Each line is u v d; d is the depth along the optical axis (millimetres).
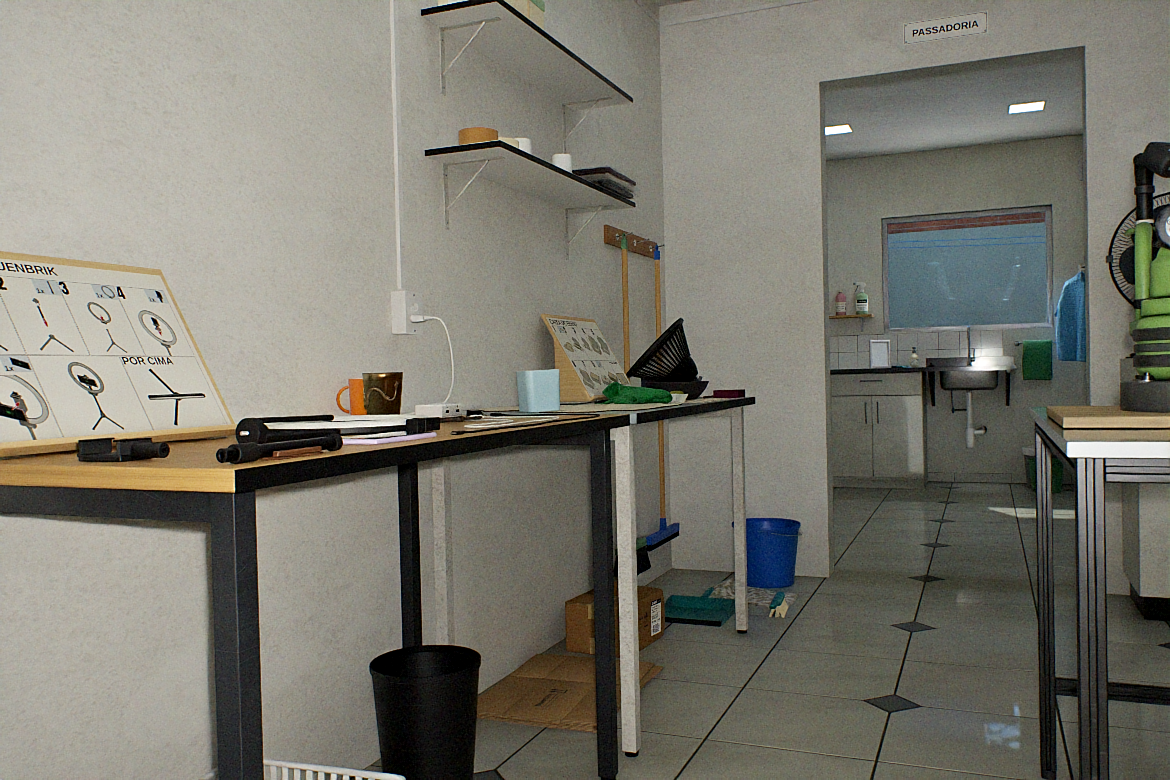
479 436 1479
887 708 2492
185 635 1705
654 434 4138
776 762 2167
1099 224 3645
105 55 1568
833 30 4005
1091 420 1343
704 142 4228
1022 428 7095
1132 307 3610
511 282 2906
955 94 5800
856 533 5133
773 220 4120
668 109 4288
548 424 1746
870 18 3947
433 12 2443
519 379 2322
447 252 2561
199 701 1733
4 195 1402
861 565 4300
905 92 5733
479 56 2742
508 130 2903
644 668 2799
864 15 3956
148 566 1632
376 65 2273
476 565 2679
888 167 7413
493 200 2807
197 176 1748
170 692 1672
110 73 1577
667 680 2761
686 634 3239
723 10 4181
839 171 7555
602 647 2071
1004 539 4852
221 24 1810
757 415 4167
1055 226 6978
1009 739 2267
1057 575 4003
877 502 6290
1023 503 6086
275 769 1745
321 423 1548
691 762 2178
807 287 4072
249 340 1865
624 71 3861
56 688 1468
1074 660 2856
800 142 4068
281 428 1562
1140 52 3580
